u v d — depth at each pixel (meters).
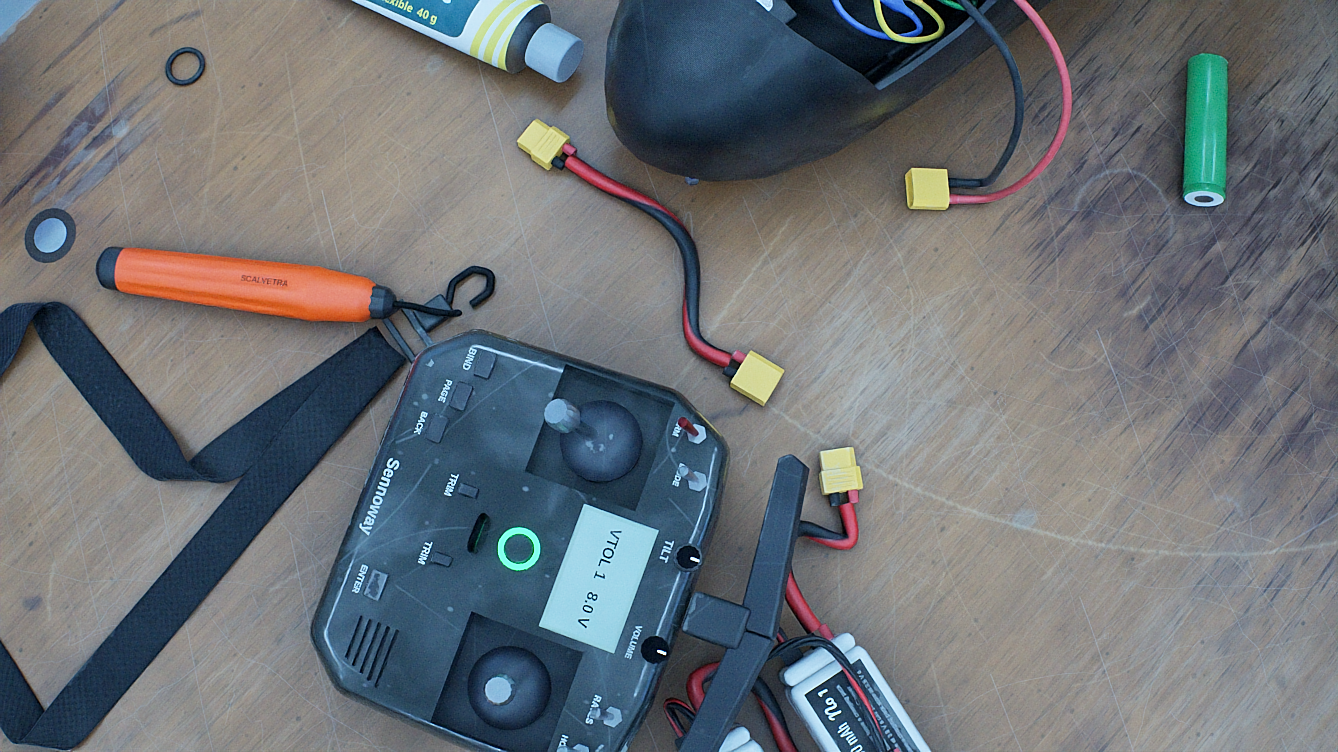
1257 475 0.522
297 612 0.507
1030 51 0.561
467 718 0.466
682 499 0.472
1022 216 0.545
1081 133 0.553
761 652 0.454
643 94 0.481
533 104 0.553
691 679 0.482
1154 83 0.559
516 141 0.549
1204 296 0.538
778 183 0.546
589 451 0.478
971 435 0.525
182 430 0.522
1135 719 0.501
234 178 0.545
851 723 0.468
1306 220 0.546
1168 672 0.505
